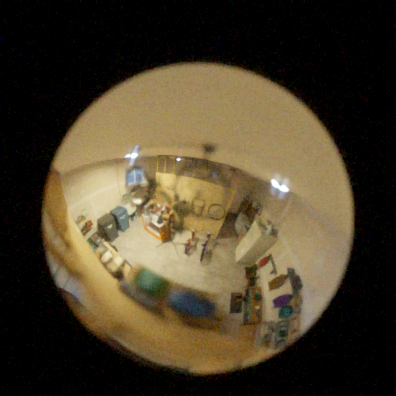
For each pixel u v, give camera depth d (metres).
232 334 0.881
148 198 1.210
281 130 0.099
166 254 2.967
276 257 1.869
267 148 0.288
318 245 0.586
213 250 3.554
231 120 0.184
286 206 1.974
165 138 0.564
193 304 0.568
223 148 0.660
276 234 2.230
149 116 0.174
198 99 0.096
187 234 4.048
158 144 0.814
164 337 0.139
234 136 0.328
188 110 0.161
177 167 5.830
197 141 0.608
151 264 2.485
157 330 0.187
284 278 1.143
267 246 2.323
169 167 5.952
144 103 0.080
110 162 1.887
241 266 3.033
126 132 0.274
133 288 0.623
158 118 0.207
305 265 0.770
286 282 1.077
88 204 1.548
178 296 0.617
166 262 2.706
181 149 1.175
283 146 0.176
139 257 2.540
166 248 3.181
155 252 2.909
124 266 1.414
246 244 2.867
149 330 0.151
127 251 2.541
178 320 0.522
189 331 0.320
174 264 2.719
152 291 0.710
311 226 0.899
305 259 0.836
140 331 0.109
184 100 0.102
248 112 0.104
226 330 1.031
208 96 0.079
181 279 2.333
